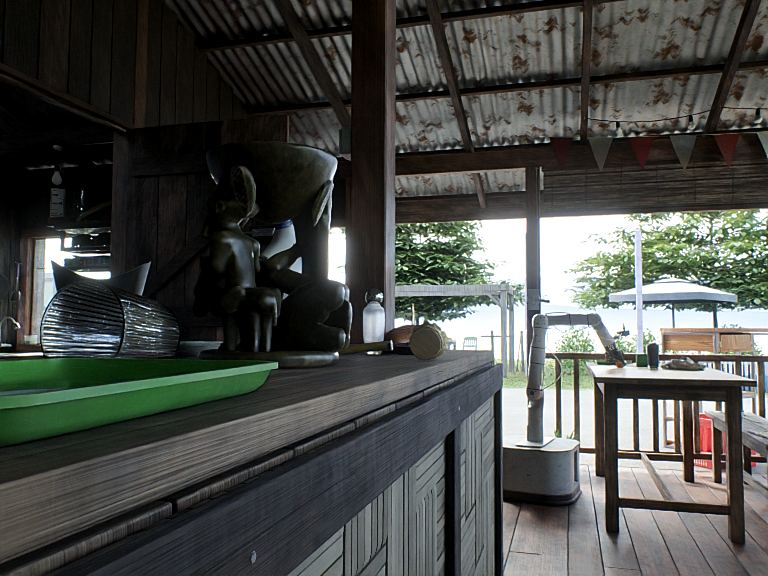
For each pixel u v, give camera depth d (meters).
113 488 0.229
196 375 0.338
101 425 0.286
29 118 5.085
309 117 4.939
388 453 0.500
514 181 5.598
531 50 4.067
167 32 3.892
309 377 0.587
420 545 0.663
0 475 0.193
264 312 0.705
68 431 0.262
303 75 4.490
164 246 3.353
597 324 3.804
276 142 0.718
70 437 0.261
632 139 4.559
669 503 3.072
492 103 4.593
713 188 4.467
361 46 1.583
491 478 1.273
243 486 0.295
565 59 4.124
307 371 0.669
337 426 0.470
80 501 0.214
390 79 1.597
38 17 2.889
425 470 0.693
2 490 0.184
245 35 4.156
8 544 0.186
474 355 1.122
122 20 3.440
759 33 3.785
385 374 0.630
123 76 3.443
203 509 0.257
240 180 0.727
